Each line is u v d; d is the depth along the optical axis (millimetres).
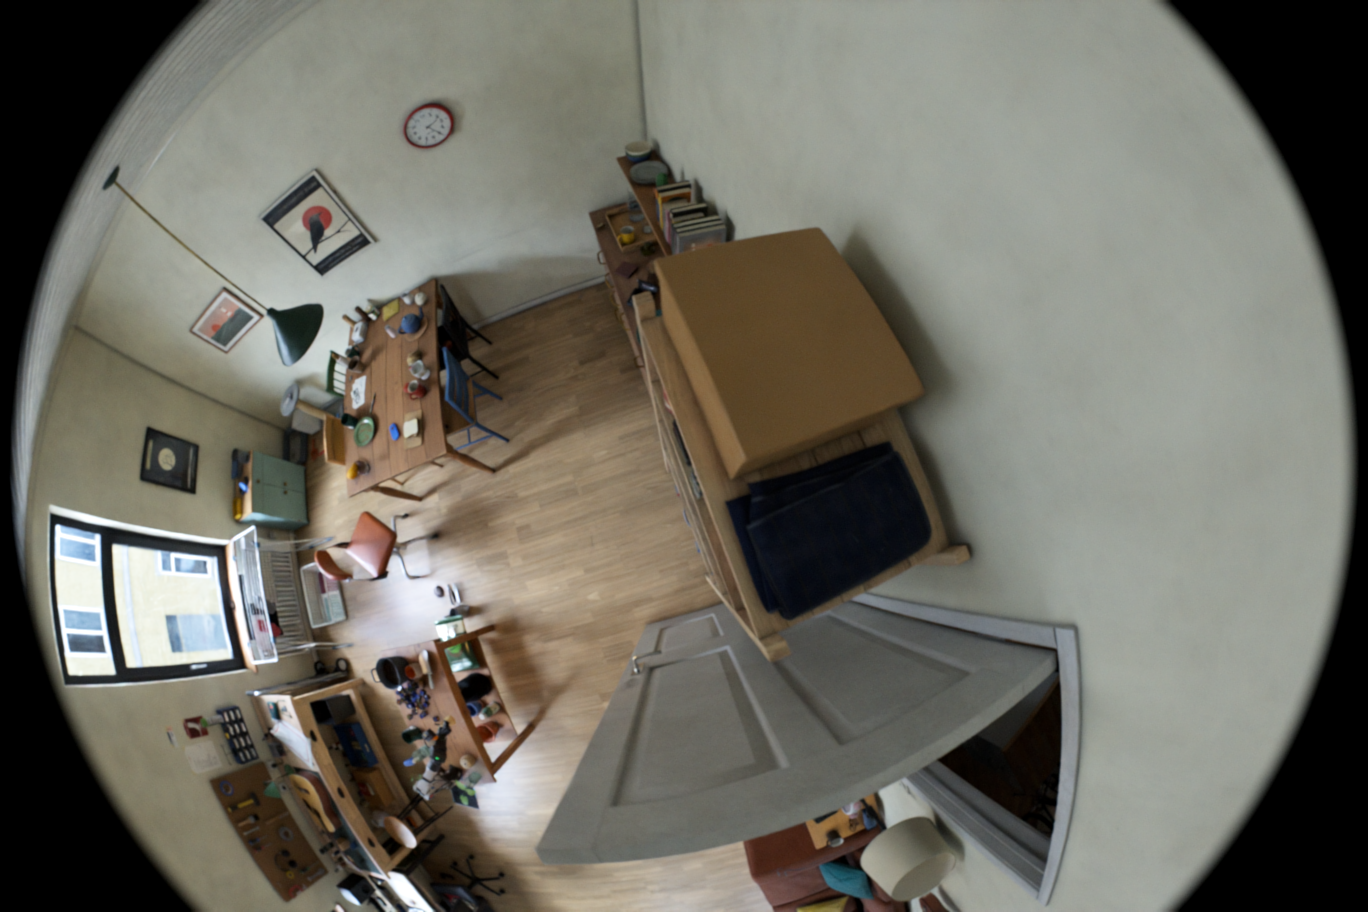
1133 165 112
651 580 2415
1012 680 432
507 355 2798
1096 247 223
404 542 2246
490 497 2533
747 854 1614
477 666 2021
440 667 1555
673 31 814
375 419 1886
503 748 2084
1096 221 204
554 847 361
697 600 2386
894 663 743
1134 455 257
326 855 843
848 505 682
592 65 1174
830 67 442
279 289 1390
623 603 2377
